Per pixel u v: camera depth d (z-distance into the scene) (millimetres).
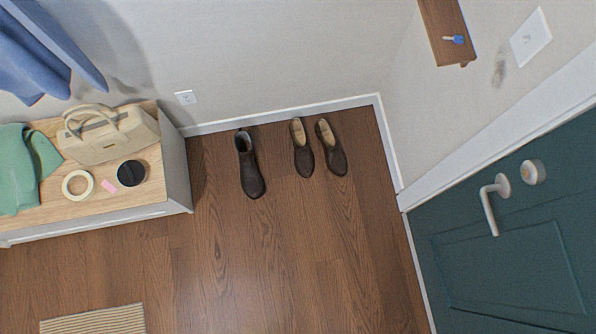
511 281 1095
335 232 1917
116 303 1829
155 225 1918
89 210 1473
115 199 1484
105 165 1515
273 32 1331
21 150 1435
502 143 968
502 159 1022
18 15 885
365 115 2064
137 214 1768
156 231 1911
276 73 1602
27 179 1430
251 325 1811
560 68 736
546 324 981
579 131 748
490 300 1237
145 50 1290
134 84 1475
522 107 867
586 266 793
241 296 1842
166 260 1878
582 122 736
